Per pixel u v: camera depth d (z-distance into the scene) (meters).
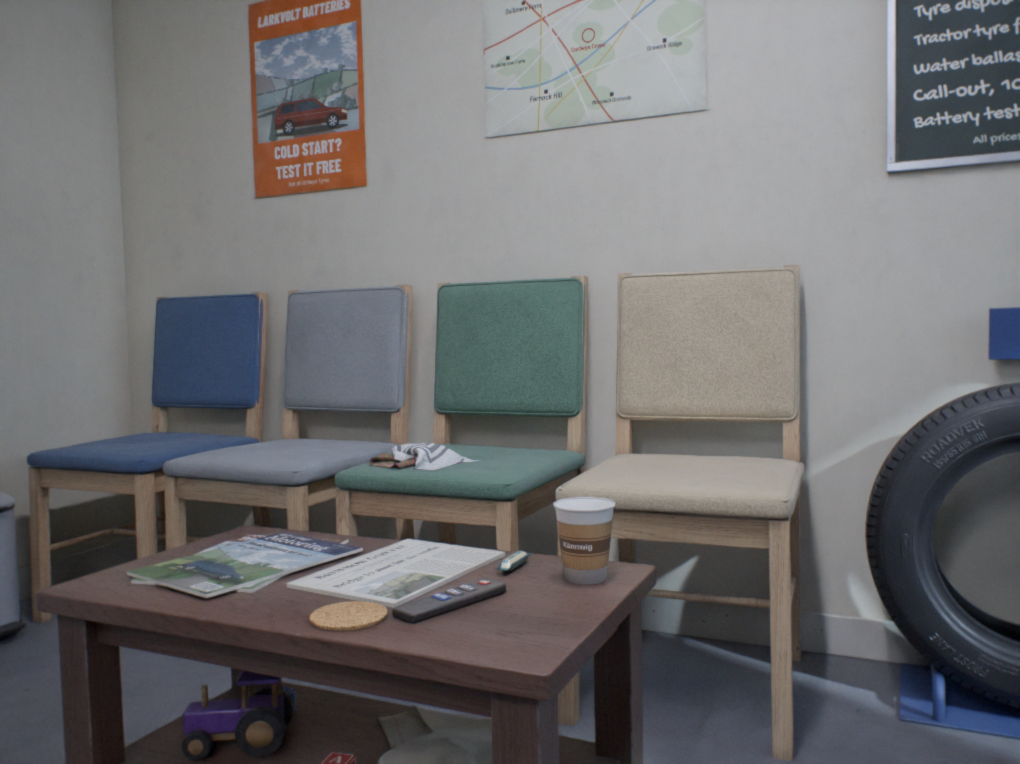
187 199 2.793
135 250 2.906
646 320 2.049
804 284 2.003
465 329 2.266
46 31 2.664
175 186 2.812
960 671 1.668
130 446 2.428
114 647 1.291
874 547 1.736
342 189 2.534
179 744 1.359
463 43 2.337
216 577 1.272
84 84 2.788
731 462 1.862
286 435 2.535
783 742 1.536
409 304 2.384
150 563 1.396
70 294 2.743
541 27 2.235
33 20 2.624
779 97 2.000
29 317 2.615
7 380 2.551
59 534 2.710
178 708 1.810
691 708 1.753
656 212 2.141
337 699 1.512
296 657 1.105
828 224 1.973
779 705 1.536
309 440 2.430
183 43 2.759
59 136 2.706
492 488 1.742
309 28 2.545
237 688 1.569
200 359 2.672
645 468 1.845
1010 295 1.828
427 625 1.073
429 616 1.096
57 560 2.688
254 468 2.014
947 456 1.663
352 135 2.502
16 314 2.576
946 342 1.885
